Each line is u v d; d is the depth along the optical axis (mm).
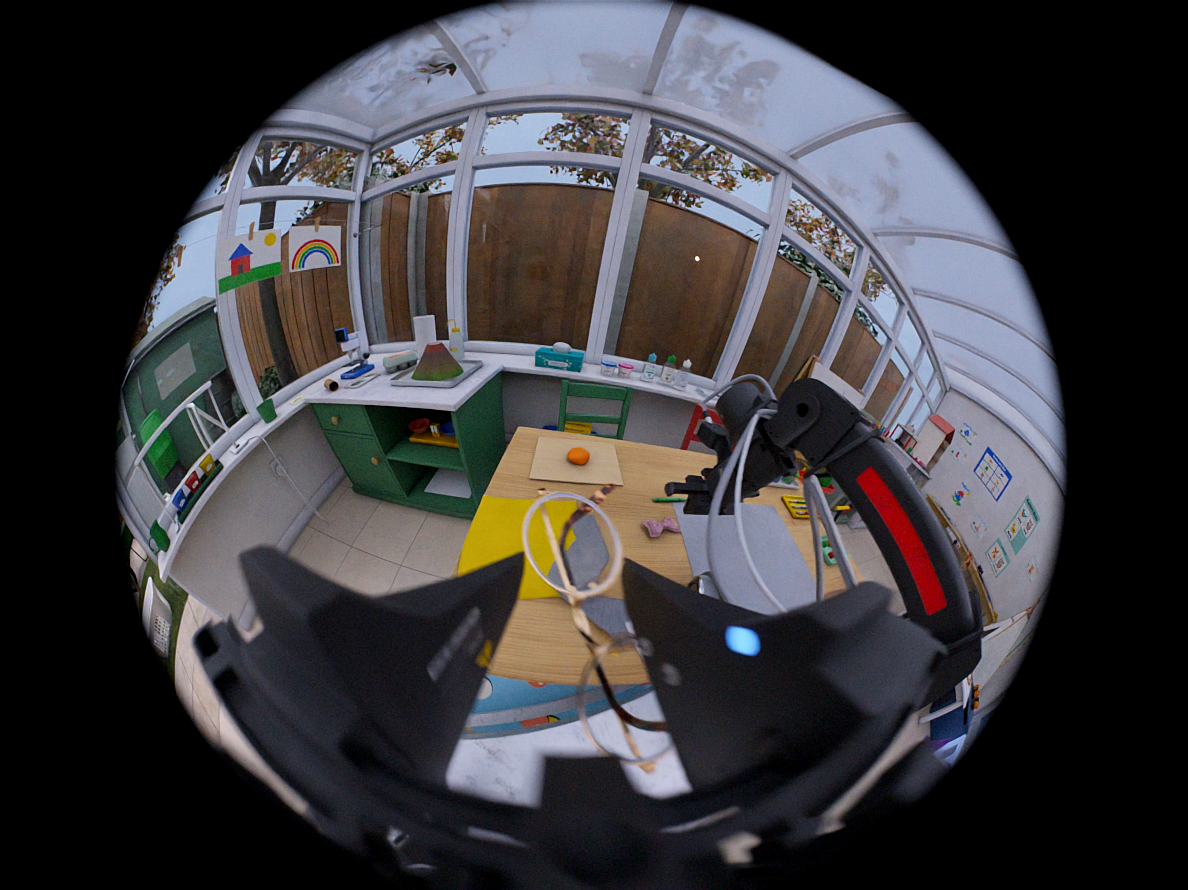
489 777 121
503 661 223
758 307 891
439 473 1067
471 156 388
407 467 899
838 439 115
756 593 340
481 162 427
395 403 572
